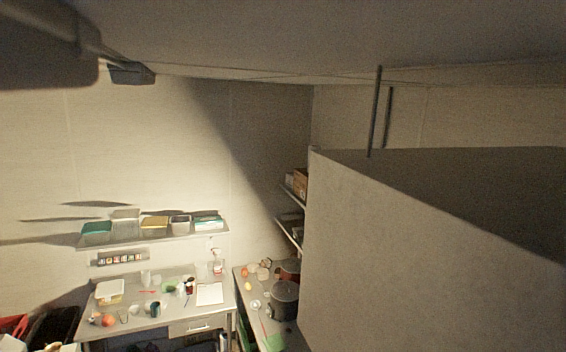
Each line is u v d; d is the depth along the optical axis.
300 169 2.650
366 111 2.092
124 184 2.492
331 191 0.658
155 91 2.384
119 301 2.466
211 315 2.429
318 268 0.736
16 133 2.151
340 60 0.596
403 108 1.760
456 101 1.433
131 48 0.595
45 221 2.366
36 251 2.401
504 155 0.823
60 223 2.406
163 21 0.319
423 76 0.902
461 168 0.636
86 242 2.308
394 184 0.492
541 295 0.286
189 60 0.805
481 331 0.345
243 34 0.369
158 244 2.730
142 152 2.473
